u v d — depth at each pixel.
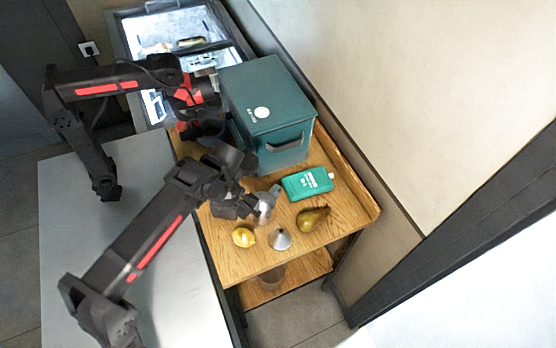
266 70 1.014
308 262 1.437
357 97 0.898
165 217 0.497
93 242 0.928
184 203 0.517
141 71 0.687
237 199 0.704
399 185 0.854
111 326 0.445
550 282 1.805
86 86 0.666
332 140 1.084
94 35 1.806
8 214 1.921
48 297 0.841
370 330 1.634
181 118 0.848
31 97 1.928
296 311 1.673
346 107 0.970
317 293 1.727
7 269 1.741
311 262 1.437
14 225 1.883
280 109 0.920
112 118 2.285
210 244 0.926
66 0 1.622
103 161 0.861
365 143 0.939
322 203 1.015
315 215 0.931
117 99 2.183
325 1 0.885
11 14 1.572
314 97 1.150
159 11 1.739
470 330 1.651
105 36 1.835
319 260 1.444
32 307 1.639
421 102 0.682
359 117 0.923
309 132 0.974
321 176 1.035
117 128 2.325
